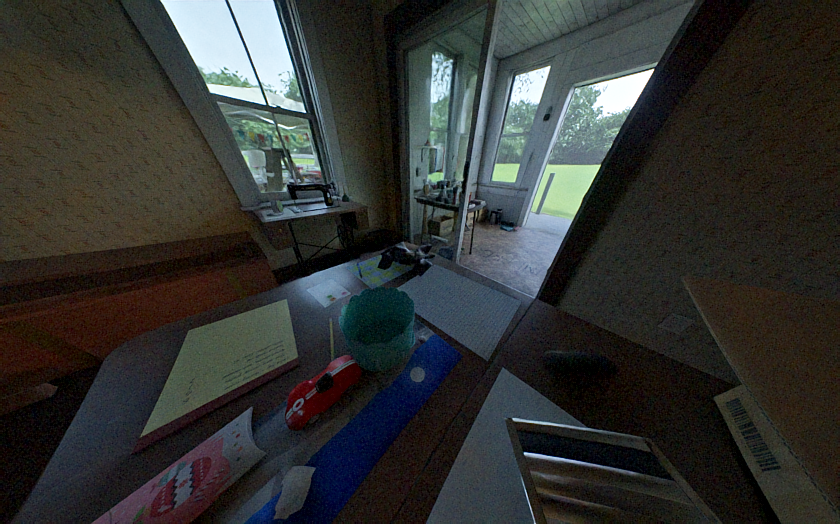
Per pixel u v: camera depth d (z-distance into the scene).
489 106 3.476
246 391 0.406
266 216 1.473
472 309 0.633
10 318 0.975
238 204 1.588
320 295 0.680
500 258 2.591
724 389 0.424
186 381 0.427
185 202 1.413
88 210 1.223
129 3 1.112
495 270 2.310
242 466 0.312
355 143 2.034
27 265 1.087
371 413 0.377
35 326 1.022
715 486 0.334
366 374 0.441
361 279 0.773
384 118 2.075
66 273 1.043
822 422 0.190
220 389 0.411
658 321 1.152
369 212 2.469
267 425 0.363
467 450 0.337
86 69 1.105
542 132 3.116
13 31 1.018
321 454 0.330
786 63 0.760
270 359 0.465
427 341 0.522
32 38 1.036
